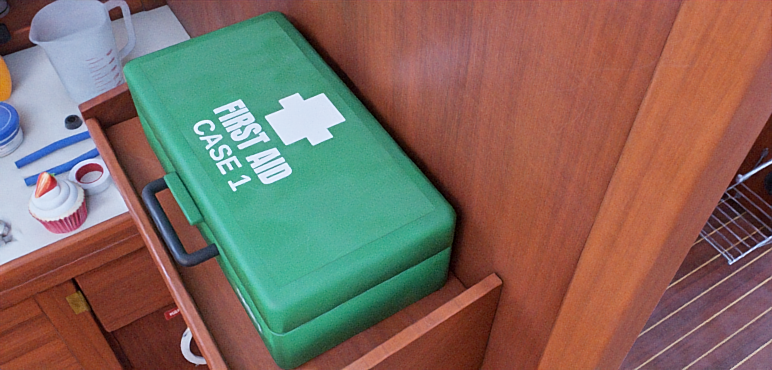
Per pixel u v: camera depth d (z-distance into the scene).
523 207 0.486
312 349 0.560
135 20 1.205
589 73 0.373
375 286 0.548
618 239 0.390
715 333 1.839
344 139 0.594
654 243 0.367
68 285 0.942
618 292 0.410
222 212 0.543
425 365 0.585
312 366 0.572
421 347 0.554
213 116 0.608
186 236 0.651
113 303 1.017
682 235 0.374
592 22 0.355
